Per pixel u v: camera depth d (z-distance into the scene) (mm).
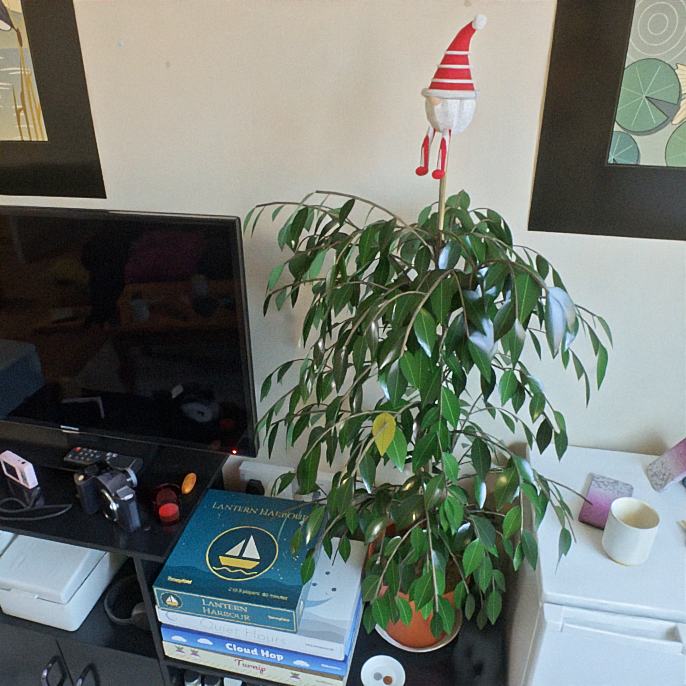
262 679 1234
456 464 959
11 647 1414
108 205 1335
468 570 984
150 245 1104
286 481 1238
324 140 1170
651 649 901
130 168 1283
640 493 1184
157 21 1132
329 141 1169
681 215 1089
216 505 1365
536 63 1031
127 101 1217
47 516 1194
